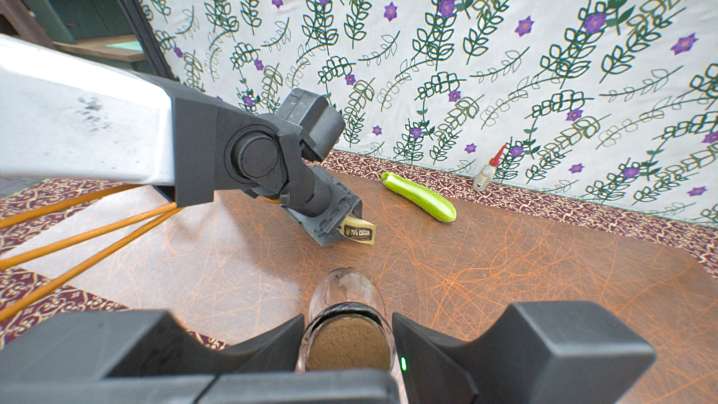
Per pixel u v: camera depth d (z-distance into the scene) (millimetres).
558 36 391
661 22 351
